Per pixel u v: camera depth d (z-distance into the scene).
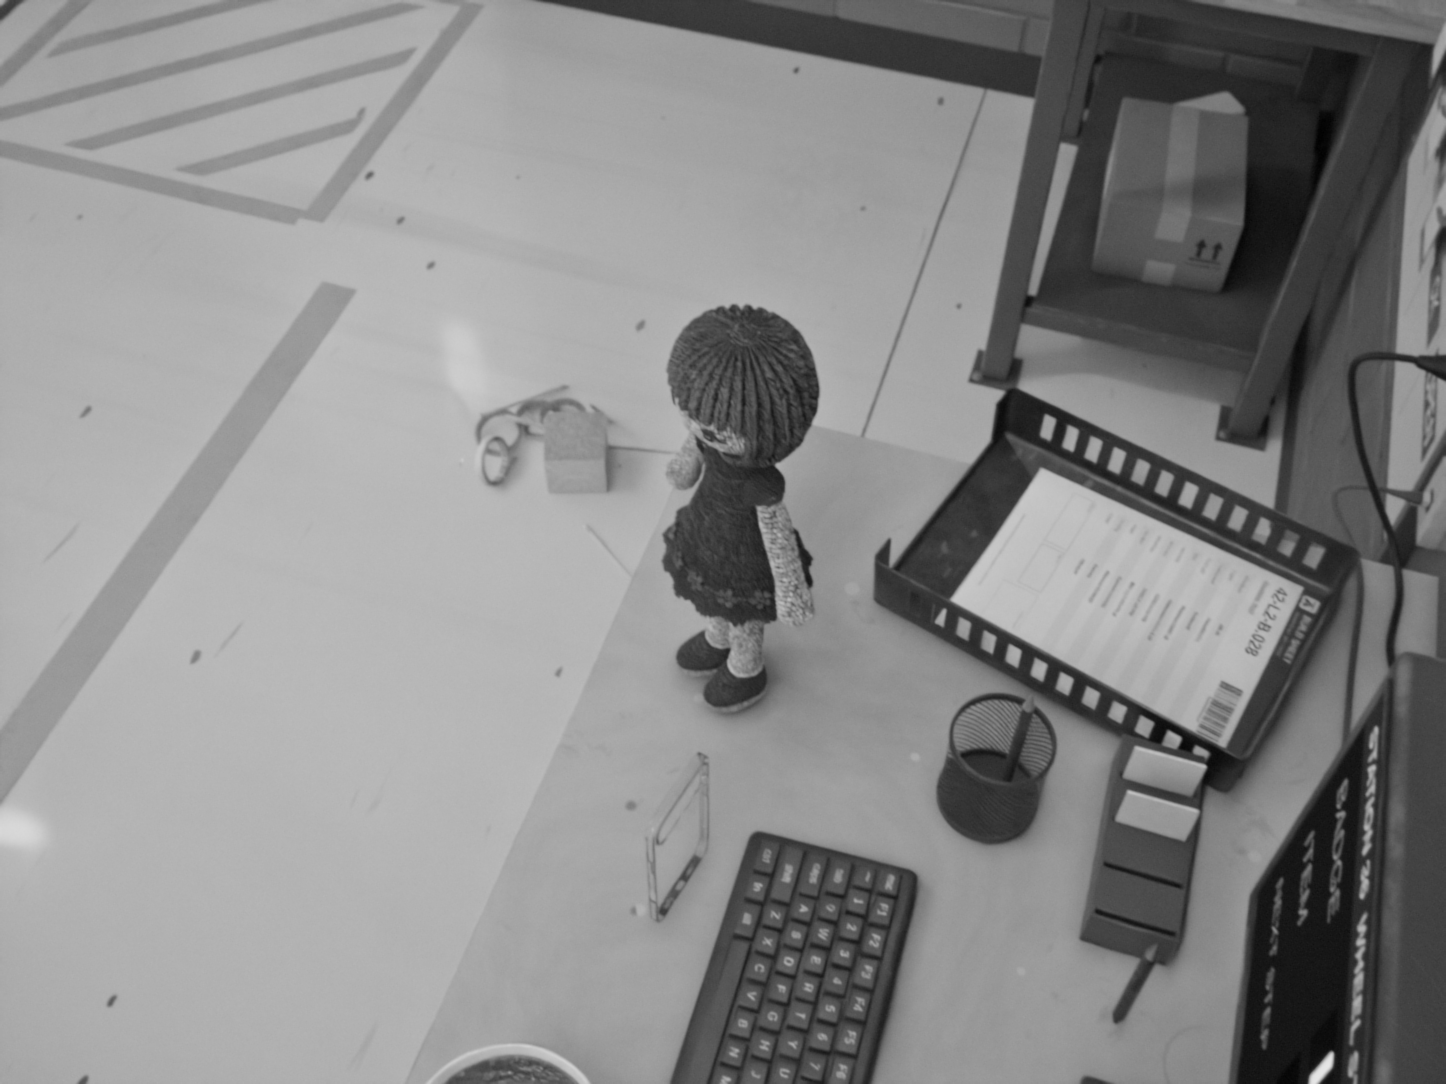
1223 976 1.180
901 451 1.518
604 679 1.347
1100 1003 1.166
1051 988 1.174
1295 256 2.433
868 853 1.244
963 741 1.310
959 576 1.416
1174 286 2.710
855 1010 1.137
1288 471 2.590
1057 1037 1.150
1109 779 1.279
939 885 1.226
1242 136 2.727
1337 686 1.348
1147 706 1.259
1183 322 2.652
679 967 1.182
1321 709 1.333
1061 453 1.502
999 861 1.240
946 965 1.184
